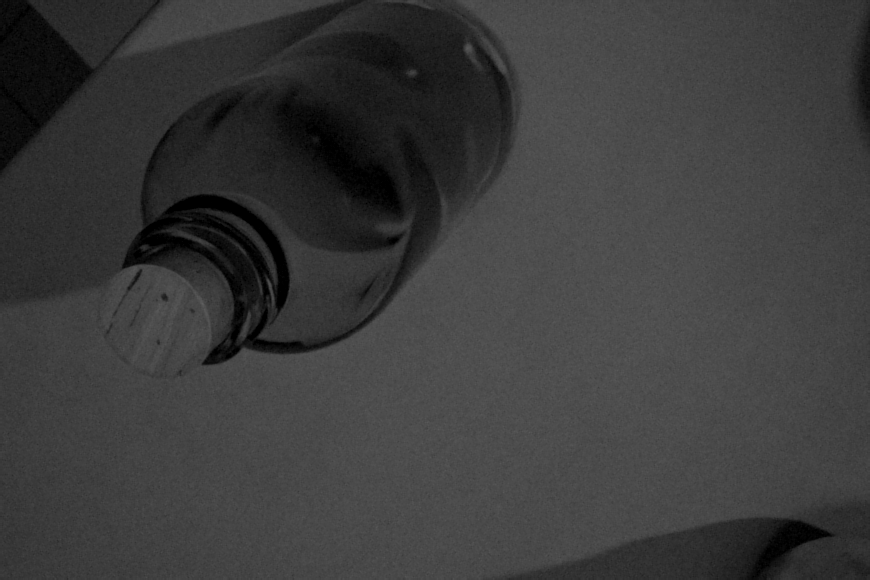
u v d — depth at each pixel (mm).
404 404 316
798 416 293
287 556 338
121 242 322
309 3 292
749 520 303
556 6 278
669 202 285
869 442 290
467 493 319
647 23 275
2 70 1211
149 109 309
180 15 300
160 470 339
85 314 331
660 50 276
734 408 296
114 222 321
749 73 273
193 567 346
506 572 323
